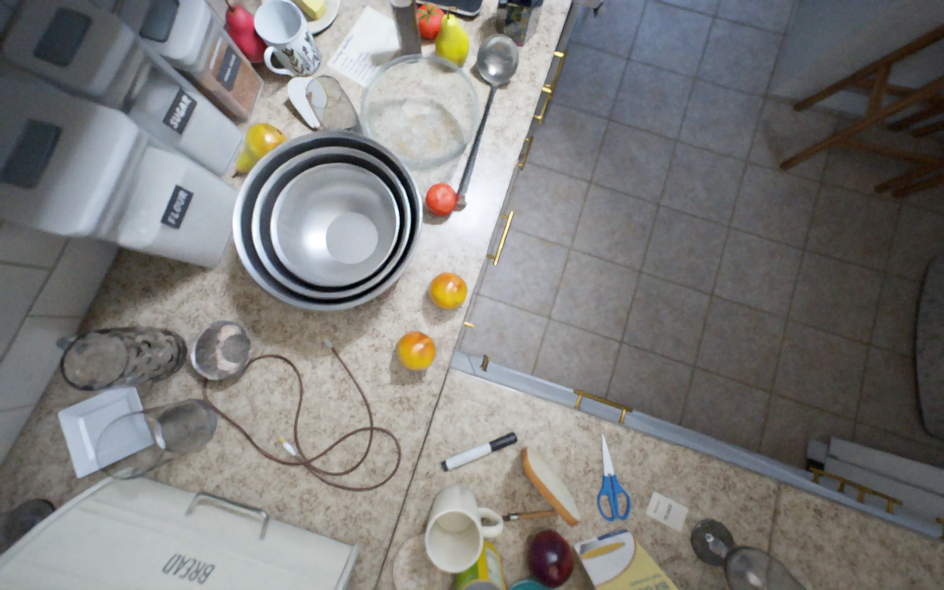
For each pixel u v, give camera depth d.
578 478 0.622
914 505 1.173
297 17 0.655
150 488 0.587
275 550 0.547
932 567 0.615
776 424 1.528
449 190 0.632
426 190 0.681
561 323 1.567
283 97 0.701
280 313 0.649
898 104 1.292
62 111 0.436
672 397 1.535
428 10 0.673
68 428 0.613
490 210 0.678
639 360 1.552
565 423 0.633
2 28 0.454
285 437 0.623
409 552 0.592
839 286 1.605
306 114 0.677
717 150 1.676
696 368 1.552
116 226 0.520
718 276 1.603
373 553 0.603
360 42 0.717
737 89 1.715
